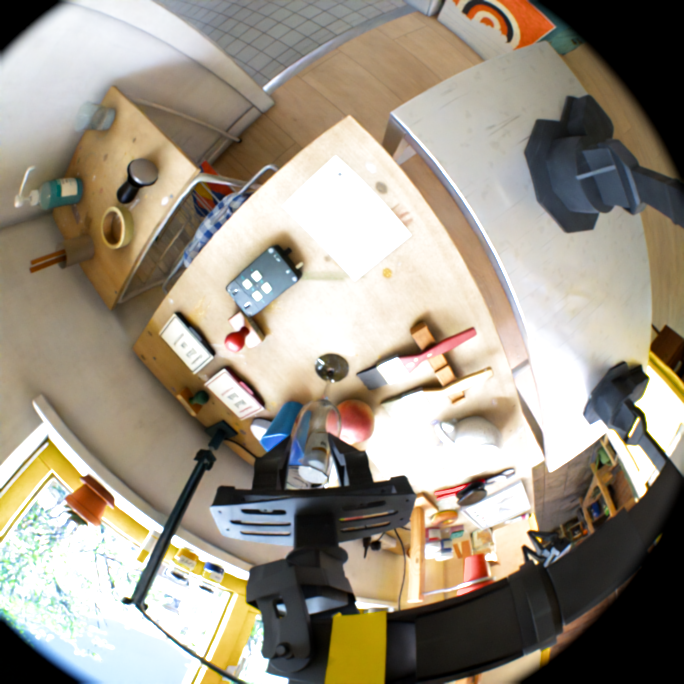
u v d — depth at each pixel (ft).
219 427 1.858
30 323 1.118
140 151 1.095
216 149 2.903
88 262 1.578
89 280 1.660
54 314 1.323
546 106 0.473
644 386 0.682
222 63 1.365
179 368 1.702
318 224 1.075
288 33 1.871
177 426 1.797
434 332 1.172
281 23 1.755
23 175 0.856
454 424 1.382
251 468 2.102
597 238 0.698
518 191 0.816
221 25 1.795
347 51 1.945
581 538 4.281
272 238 1.153
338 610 0.291
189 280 1.358
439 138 0.831
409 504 0.485
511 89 0.522
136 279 2.176
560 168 0.566
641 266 0.545
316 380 1.463
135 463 1.358
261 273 1.158
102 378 1.482
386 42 1.711
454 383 1.173
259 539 0.511
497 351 1.118
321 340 1.339
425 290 1.094
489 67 0.496
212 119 2.239
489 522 1.897
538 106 0.502
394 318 1.193
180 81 1.339
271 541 0.513
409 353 1.255
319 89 2.384
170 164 1.117
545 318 1.045
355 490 0.527
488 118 0.683
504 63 0.433
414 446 1.539
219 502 0.501
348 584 0.314
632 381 0.794
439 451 1.522
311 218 1.069
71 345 1.368
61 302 1.408
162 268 2.544
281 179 1.014
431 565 3.211
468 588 0.806
